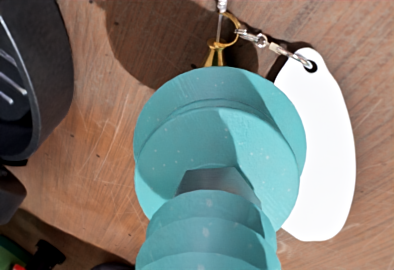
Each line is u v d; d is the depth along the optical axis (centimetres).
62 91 11.6
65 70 11.2
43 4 9.5
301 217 10.6
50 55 10.3
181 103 6.6
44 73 10.3
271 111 6.6
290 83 8.3
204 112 5.6
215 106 5.6
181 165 5.7
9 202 15.0
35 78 10.0
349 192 9.1
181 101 6.6
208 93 6.5
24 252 37.0
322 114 8.3
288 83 8.3
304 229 10.8
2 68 13.3
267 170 5.6
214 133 5.5
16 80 13.5
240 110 5.5
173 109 6.7
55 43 10.3
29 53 9.5
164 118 6.4
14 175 19.9
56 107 11.8
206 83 6.6
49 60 10.3
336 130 8.3
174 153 5.7
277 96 6.6
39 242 30.1
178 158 5.7
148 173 5.9
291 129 6.7
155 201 6.1
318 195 9.8
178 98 6.7
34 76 9.9
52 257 29.8
